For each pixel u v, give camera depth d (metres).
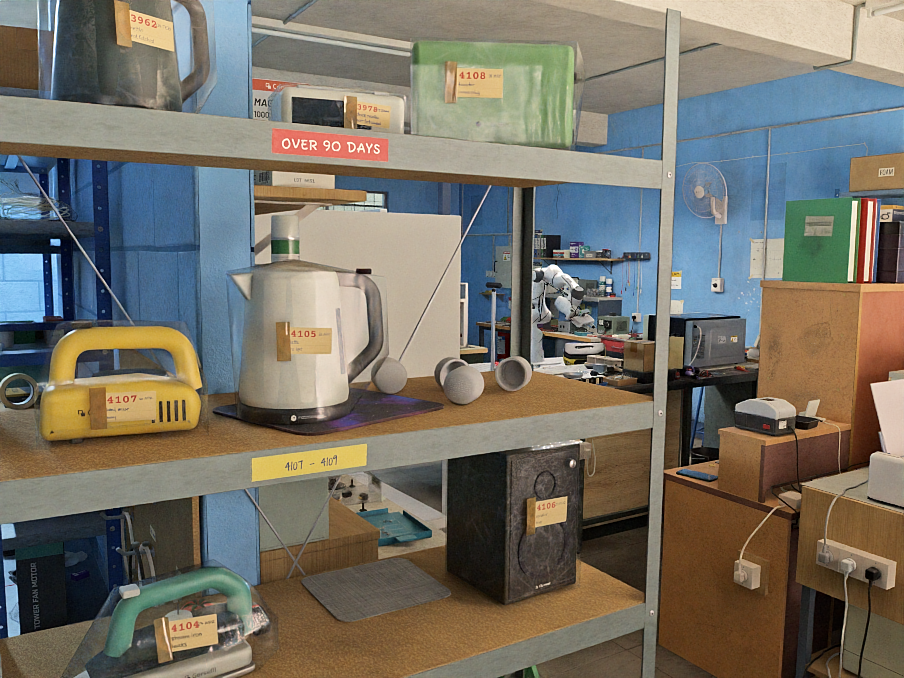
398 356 3.584
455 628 1.187
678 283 6.667
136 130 0.806
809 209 2.988
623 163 1.163
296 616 1.220
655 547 1.281
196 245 1.259
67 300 2.669
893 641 2.326
